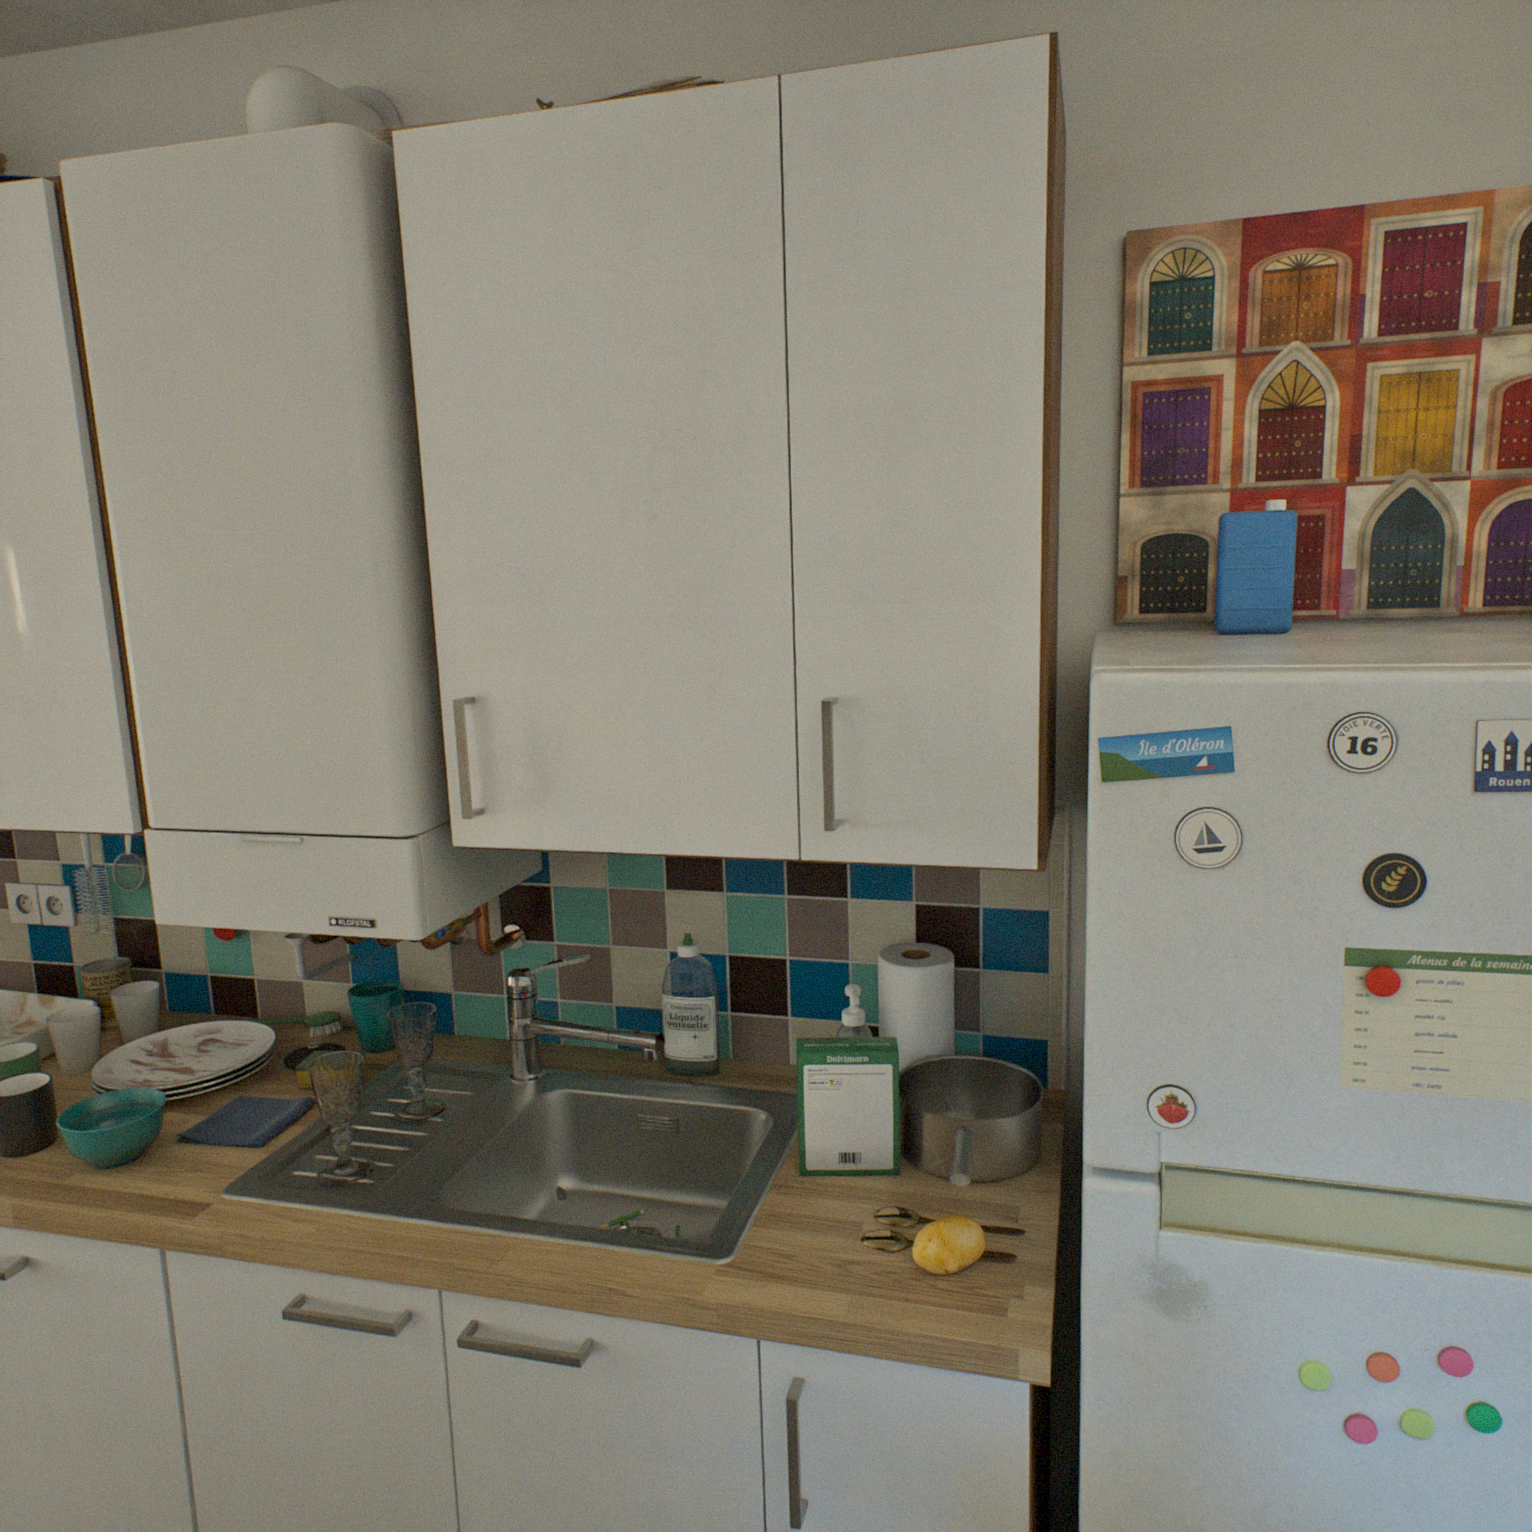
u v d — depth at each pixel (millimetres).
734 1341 1345
